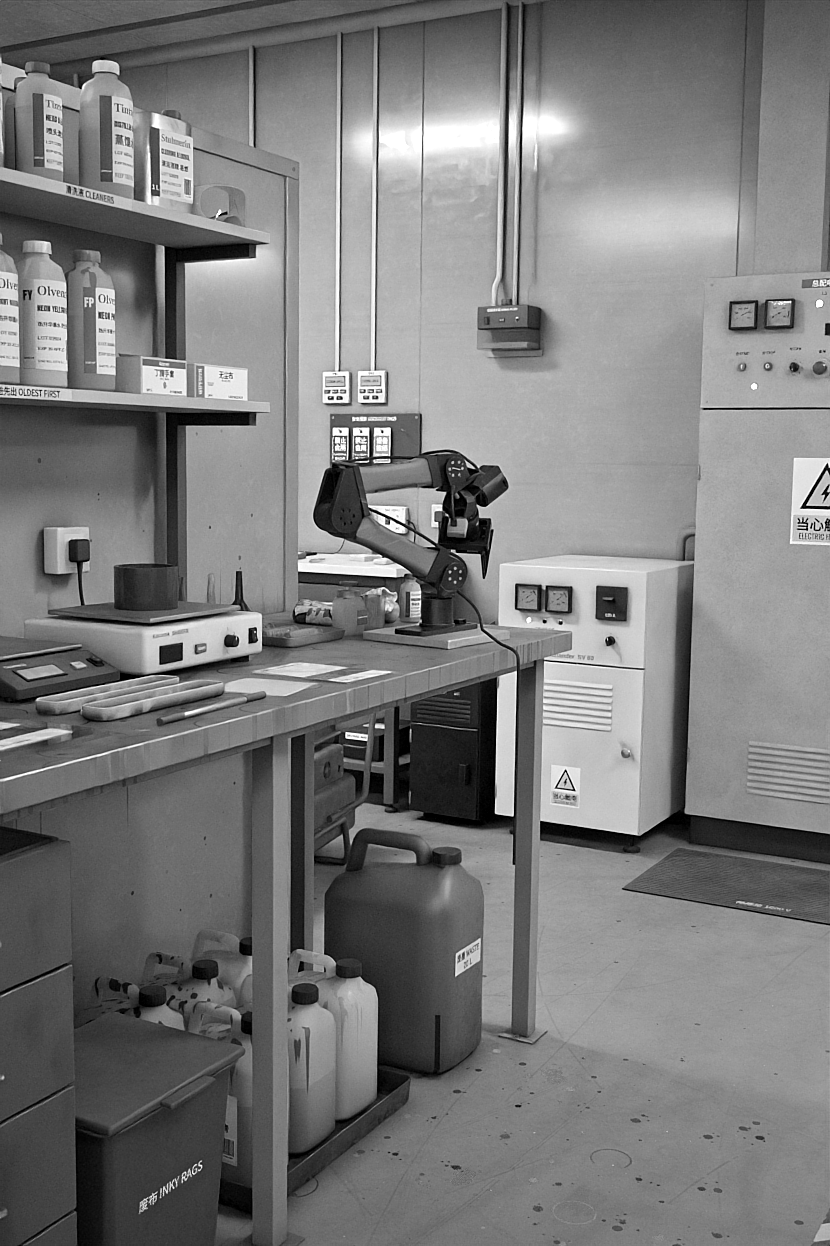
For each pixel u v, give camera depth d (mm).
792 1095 2753
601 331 4854
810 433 4204
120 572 2329
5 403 2369
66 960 1754
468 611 5218
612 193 4786
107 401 2315
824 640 4244
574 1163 2477
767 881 4133
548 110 4870
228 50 5499
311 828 3264
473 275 5074
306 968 3288
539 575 4437
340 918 2871
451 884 2809
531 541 5063
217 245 2705
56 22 5314
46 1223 1756
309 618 2961
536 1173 2440
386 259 5244
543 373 4976
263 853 2116
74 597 2647
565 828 4718
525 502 5060
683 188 4663
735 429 4315
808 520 4232
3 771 1582
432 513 5212
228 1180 2307
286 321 3177
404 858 4342
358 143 5255
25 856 1679
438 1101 2708
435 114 5086
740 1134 2591
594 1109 2683
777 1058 2922
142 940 2893
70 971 1762
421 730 4743
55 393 2210
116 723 1870
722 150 4587
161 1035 2140
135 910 2867
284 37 5363
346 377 5358
